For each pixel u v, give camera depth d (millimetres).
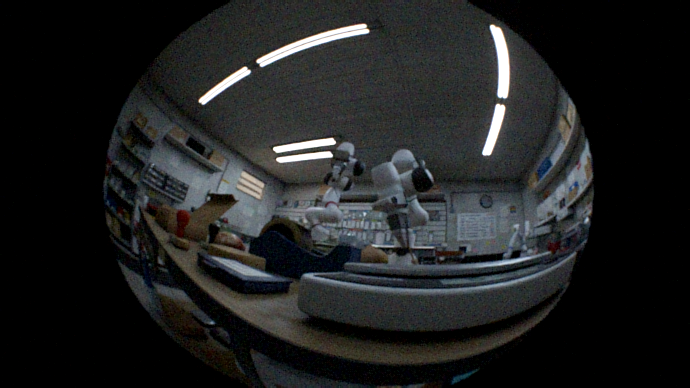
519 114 1398
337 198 1388
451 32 782
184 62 947
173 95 1525
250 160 3684
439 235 3052
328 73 1589
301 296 107
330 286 102
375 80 1622
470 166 2845
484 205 2945
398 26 906
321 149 3056
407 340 72
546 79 472
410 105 1874
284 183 4753
